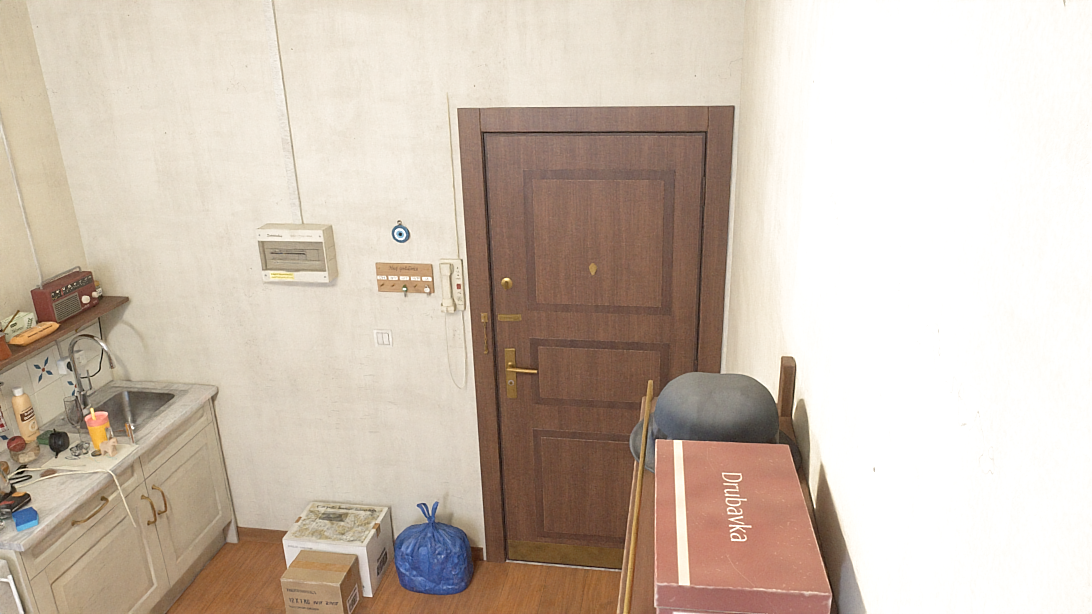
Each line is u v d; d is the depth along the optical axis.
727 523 0.949
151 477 3.431
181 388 3.809
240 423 3.909
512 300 3.441
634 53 3.005
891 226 0.783
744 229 2.610
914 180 0.709
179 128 3.416
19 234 3.340
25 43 3.335
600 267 3.316
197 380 3.862
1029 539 0.457
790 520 0.950
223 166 3.444
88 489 3.005
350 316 3.599
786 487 1.015
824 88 1.185
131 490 3.306
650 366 3.435
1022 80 0.486
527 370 3.476
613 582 3.774
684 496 1.003
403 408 3.723
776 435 1.237
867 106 0.902
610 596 3.685
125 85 3.388
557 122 3.129
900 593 0.709
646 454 1.289
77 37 3.348
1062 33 0.436
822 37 1.216
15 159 3.306
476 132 3.196
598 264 3.313
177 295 3.712
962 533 0.563
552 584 3.773
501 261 3.387
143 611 3.403
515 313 3.460
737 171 3.033
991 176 0.532
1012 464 0.484
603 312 3.387
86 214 3.641
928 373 0.652
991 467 0.516
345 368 3.699
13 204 3.304
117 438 3.368
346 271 3.523
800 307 1.354
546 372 3.528
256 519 4.106
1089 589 0.389
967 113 0.580
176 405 3.643
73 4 3.300
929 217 0.663
